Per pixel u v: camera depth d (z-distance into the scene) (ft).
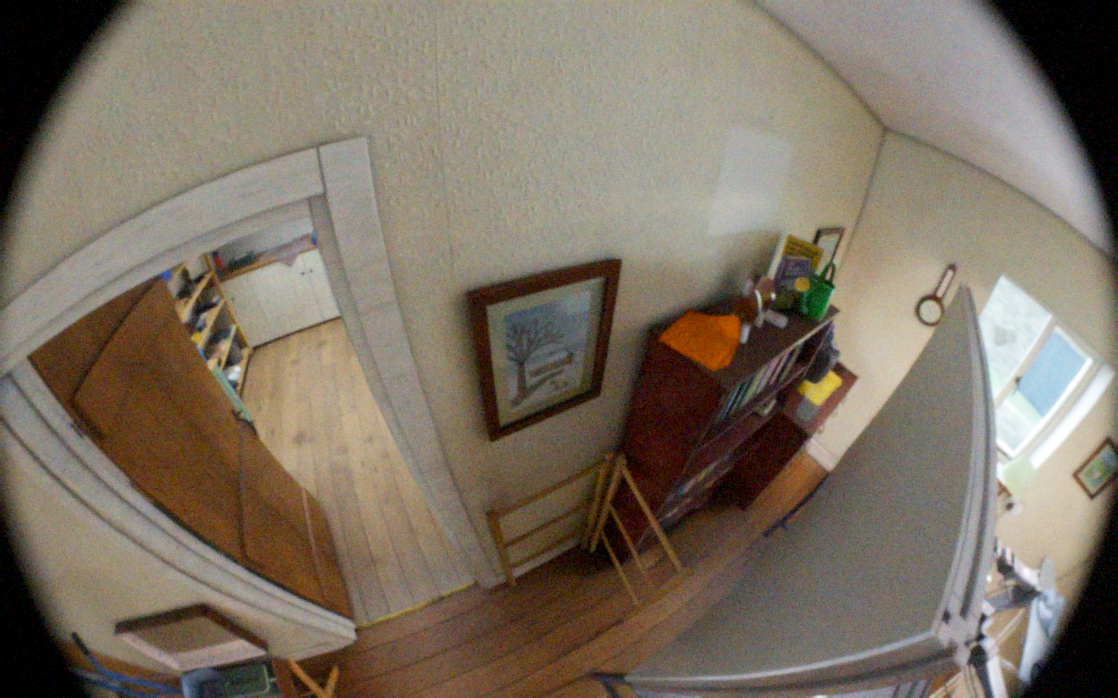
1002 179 2.096
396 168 1.337
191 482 2.269
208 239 0.997
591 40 1.327
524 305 2.192
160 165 0.681
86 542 0.920
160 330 2.367
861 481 1.854
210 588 1.932
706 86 1.818
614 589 5.456
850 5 0.898
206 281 7.270
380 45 0.937
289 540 3.974
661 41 1.470
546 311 2.322
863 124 3.223
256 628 2.710
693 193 2.406
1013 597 1.047
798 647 0.718
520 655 4.503
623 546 5.128
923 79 1.272
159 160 0.666
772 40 1.734
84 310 0.666
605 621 4.996
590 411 3.469
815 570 1.265
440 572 5.556
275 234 9.944
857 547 1.014
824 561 1.259
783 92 2.158
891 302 4.954
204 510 2.304
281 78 0.809
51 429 0.706
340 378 9.403
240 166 0.926
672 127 1.929
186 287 6.495
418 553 5.798
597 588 5.475
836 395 5.463
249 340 10.076
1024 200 1.867
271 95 0.829
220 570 2.165
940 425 1.005
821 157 3.088
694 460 4.172
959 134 1.854
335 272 1.465
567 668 4.352
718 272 3.248
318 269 10.364
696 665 1.343
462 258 1.811
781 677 0.668
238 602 2.238
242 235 1.093
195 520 2.082
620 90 1.602
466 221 1.692
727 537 6.157
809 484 6.986
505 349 2.331
